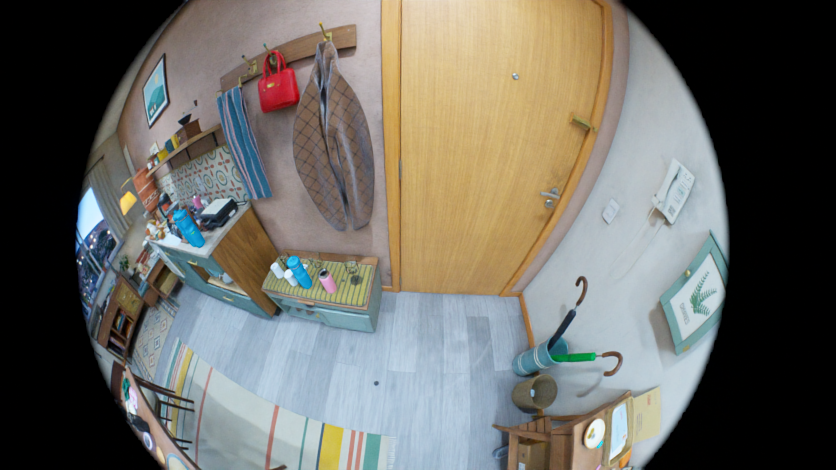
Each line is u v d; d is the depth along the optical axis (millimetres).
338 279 1083
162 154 441
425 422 863
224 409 674
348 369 1104
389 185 853
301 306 1220
